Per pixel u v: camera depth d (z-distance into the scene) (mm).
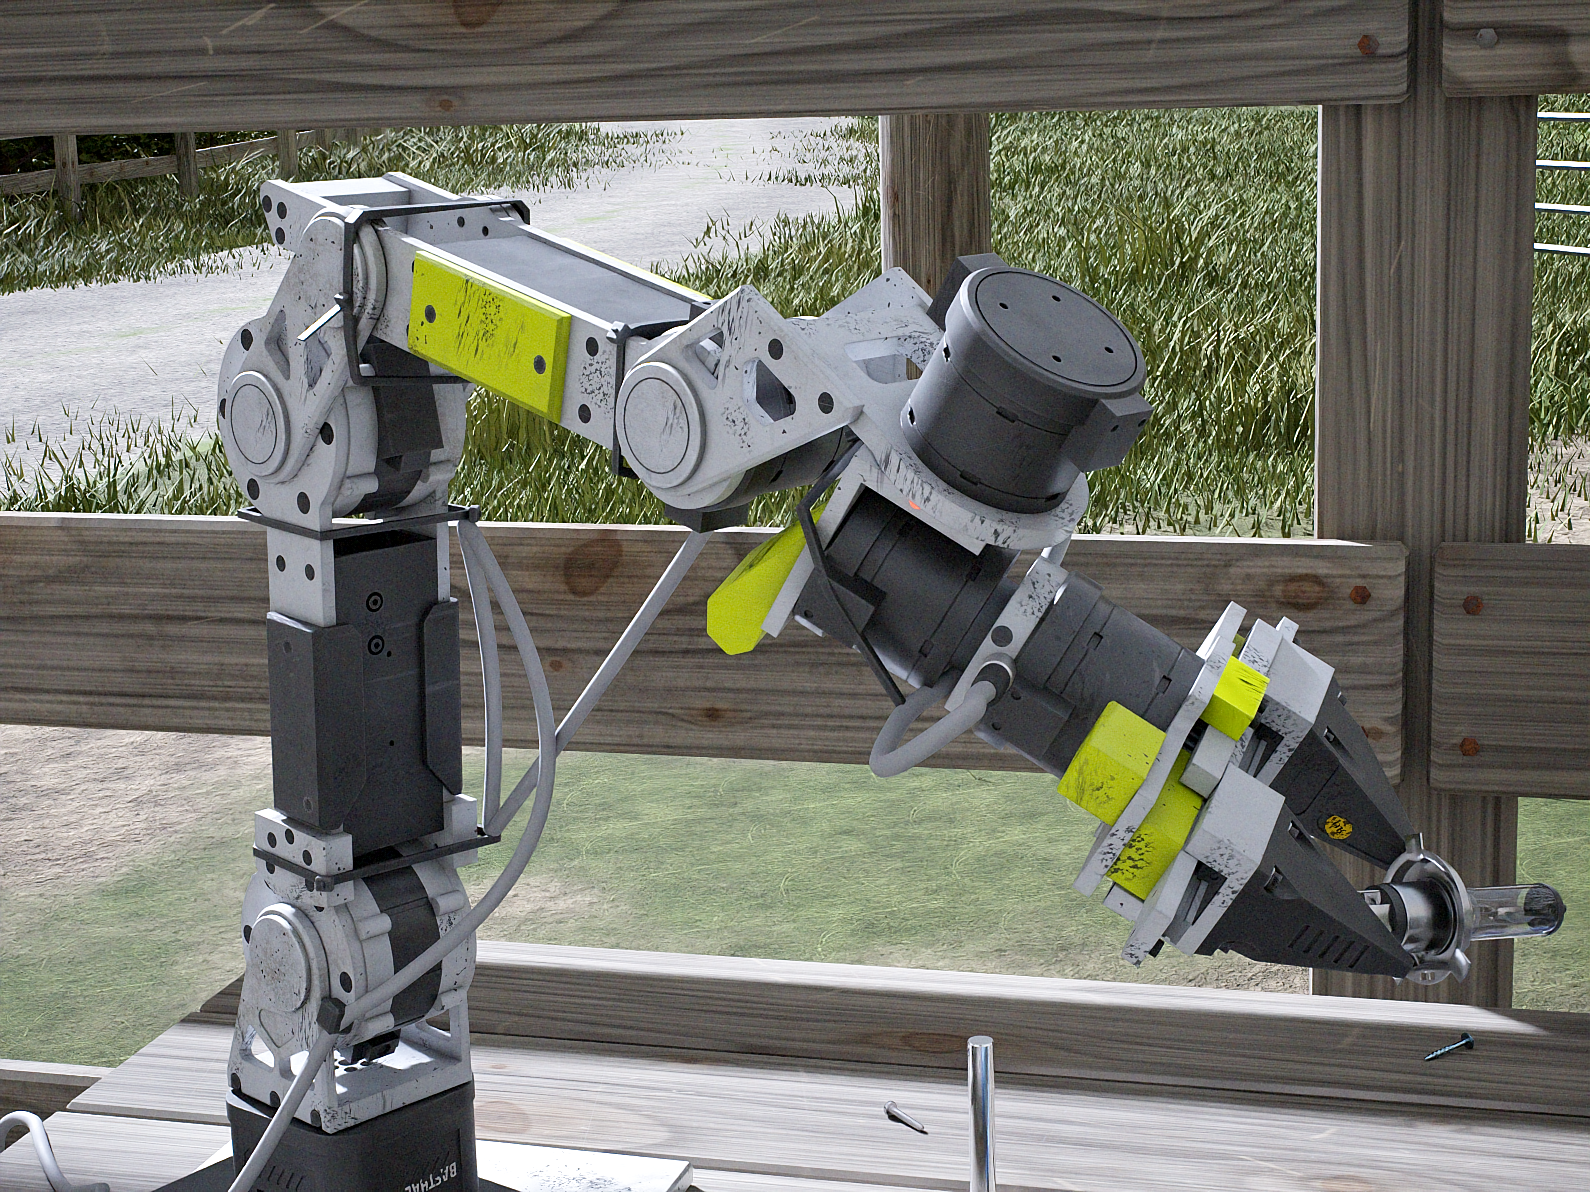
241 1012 1080
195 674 1596
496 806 1064
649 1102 1288
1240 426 7293
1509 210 1351
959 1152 1218
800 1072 1320
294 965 1038
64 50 1529
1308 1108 1255
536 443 6924
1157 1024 1370
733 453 804
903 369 849
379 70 1478
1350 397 1395
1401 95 1331
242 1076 1089
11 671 1632
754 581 813
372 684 1021
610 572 1506
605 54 1440
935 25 1386
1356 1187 1166
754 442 796
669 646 1506
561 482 6981
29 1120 1278
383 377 955
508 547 1520
